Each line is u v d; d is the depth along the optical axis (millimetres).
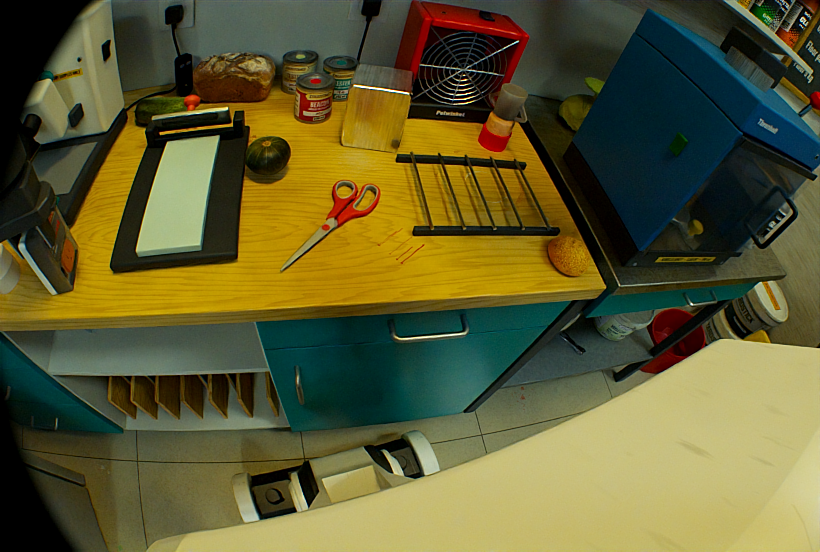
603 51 899
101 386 822
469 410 1395
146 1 490
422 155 705
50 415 709
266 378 1006
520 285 617
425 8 638
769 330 1749
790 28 647
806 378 84
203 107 666
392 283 559
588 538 55
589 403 1572
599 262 725
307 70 713
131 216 469
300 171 630
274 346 639
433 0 716
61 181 434
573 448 80
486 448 1366
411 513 65
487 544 57
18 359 455
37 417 706
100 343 644
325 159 660
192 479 1016
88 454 899
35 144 478
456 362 884
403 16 737
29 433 810
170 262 460
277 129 676
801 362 93
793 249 1584
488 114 822
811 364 90
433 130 783
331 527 61
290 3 637
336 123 723
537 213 721
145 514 883
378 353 752
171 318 449
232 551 53
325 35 730
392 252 588
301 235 562
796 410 72
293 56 704
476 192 708
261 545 55
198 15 578
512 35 664
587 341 1408
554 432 87
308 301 509
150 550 54
